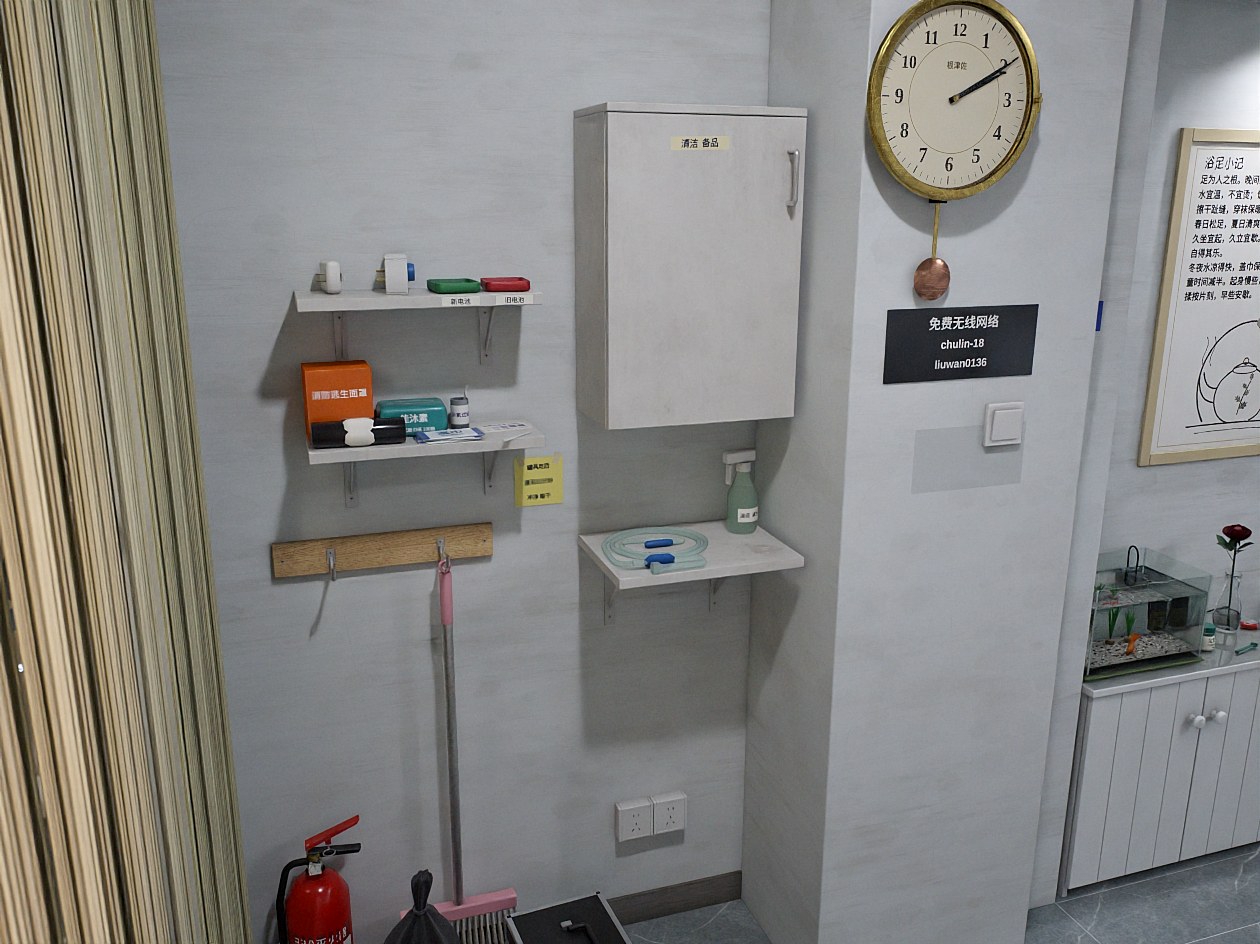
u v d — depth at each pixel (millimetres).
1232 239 2658
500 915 2445
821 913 2242
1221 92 2543
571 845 2461
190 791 1287
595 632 2345
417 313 2046
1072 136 1973
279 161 1900
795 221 2021
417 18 1917
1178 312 2658
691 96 2118
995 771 2307
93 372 846
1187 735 2643
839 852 2217
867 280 1906
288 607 2105
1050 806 2553
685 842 2567
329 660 2159
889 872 2278
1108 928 2553
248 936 1990
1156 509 2806
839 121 1908
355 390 1943
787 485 2224
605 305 1956
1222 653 2694
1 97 672
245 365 1966
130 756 863
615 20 2033
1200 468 2822
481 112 1993
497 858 2405
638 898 2551
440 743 2287
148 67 1481
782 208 2005
